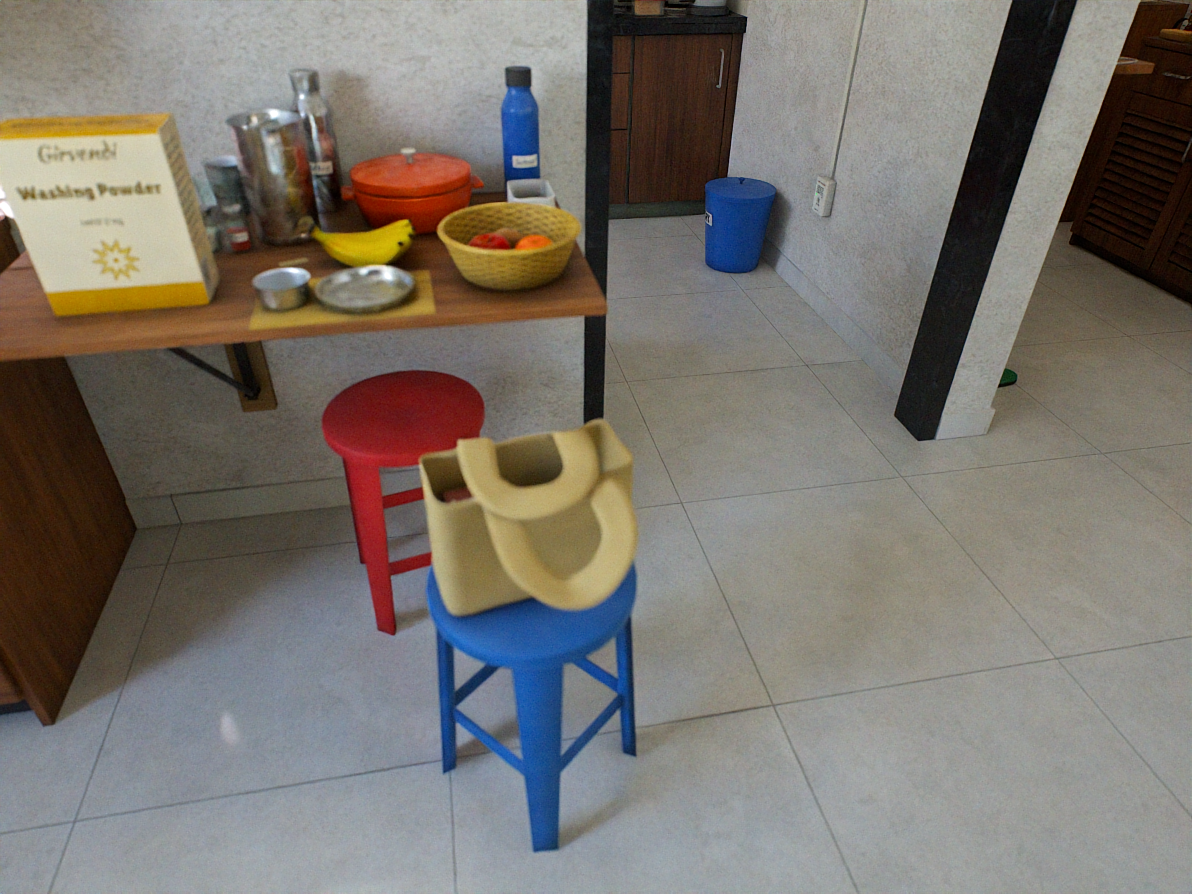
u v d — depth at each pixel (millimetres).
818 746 1376
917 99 2132
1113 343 2652
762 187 2989
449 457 999
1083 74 1645
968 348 2011
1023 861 1215
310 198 1286
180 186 1036
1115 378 2456
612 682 1290
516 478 1068
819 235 2762
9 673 1301
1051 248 3377
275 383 1694
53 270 1036
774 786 1313
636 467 2045
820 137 2684
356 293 1138
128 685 1466
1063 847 1234
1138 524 1879
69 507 1526
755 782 1319
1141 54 2967
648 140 3406
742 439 2157
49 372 1503
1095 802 1296
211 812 1266
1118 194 3145
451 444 1363
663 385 2391
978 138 1795
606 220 1619
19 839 1227
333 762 1341
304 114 1328
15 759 1339
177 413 1690
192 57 1322
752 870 1199
